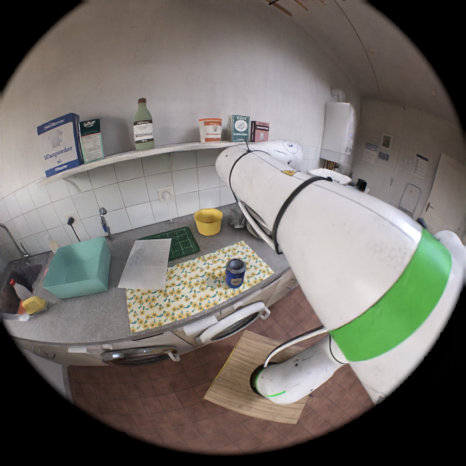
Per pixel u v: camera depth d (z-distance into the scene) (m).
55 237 0.470
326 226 0.087
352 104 1.471
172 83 0.520
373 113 1.540
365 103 1.595
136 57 0.358
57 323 0.174
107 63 0.301
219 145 0.616
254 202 0.197
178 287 0.463
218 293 0.451
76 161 0.365
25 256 0.282
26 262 0.285
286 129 1.008
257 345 0.396
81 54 0.186
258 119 0.851
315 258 0.087
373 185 2.057
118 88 0.405
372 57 0.447
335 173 1.196
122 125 0.506
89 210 0.567
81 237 0.581
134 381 0.401
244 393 0.214
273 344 0.392
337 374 0.382
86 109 0.367
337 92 1.007
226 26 0.418
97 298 0.346
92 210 0.578
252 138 0.785
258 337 0.428
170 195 0.788
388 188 1.740
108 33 0.192
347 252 0.066
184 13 0.284
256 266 0.560
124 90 0.426
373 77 0.783
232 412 0.286
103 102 0.400
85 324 0.238
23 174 0.246
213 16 0.348
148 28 0.278
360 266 0.056
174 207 0.841
